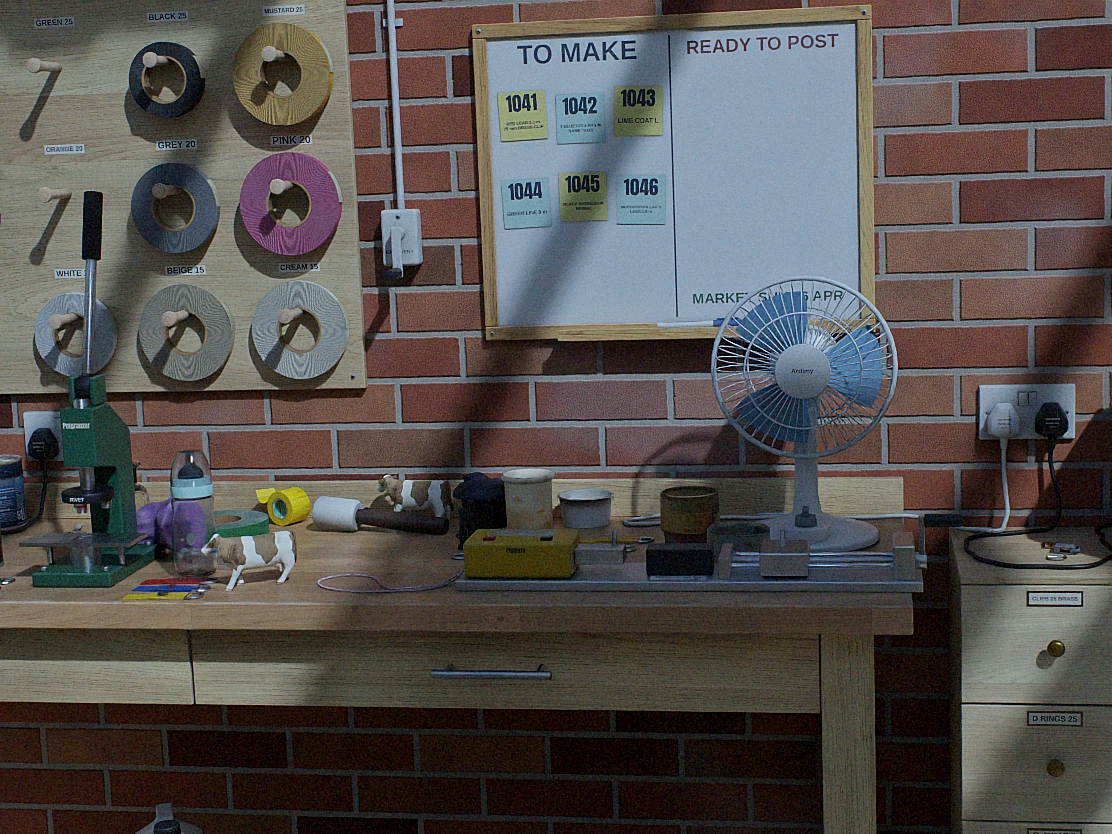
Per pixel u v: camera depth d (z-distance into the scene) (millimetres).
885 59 2749
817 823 2956
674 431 2893
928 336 2804
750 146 2794
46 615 2503
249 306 2960
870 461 2849
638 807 3002
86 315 2637
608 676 2440
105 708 3133
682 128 2806
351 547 2761
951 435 2822
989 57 2724
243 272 2952
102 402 2636
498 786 3037
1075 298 2758
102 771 3153
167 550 2791
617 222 2844
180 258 2966
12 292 3024
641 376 2887
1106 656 2505
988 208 2759
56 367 3009
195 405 3019
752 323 2582
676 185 2822
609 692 2444
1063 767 2518
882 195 2781
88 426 2593
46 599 2512
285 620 2446
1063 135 2724
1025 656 2523
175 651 2539
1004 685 2535
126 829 3163
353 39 2878
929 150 2759
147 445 3044
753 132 2790
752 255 2819
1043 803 2552
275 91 2896
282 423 2999
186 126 2929
